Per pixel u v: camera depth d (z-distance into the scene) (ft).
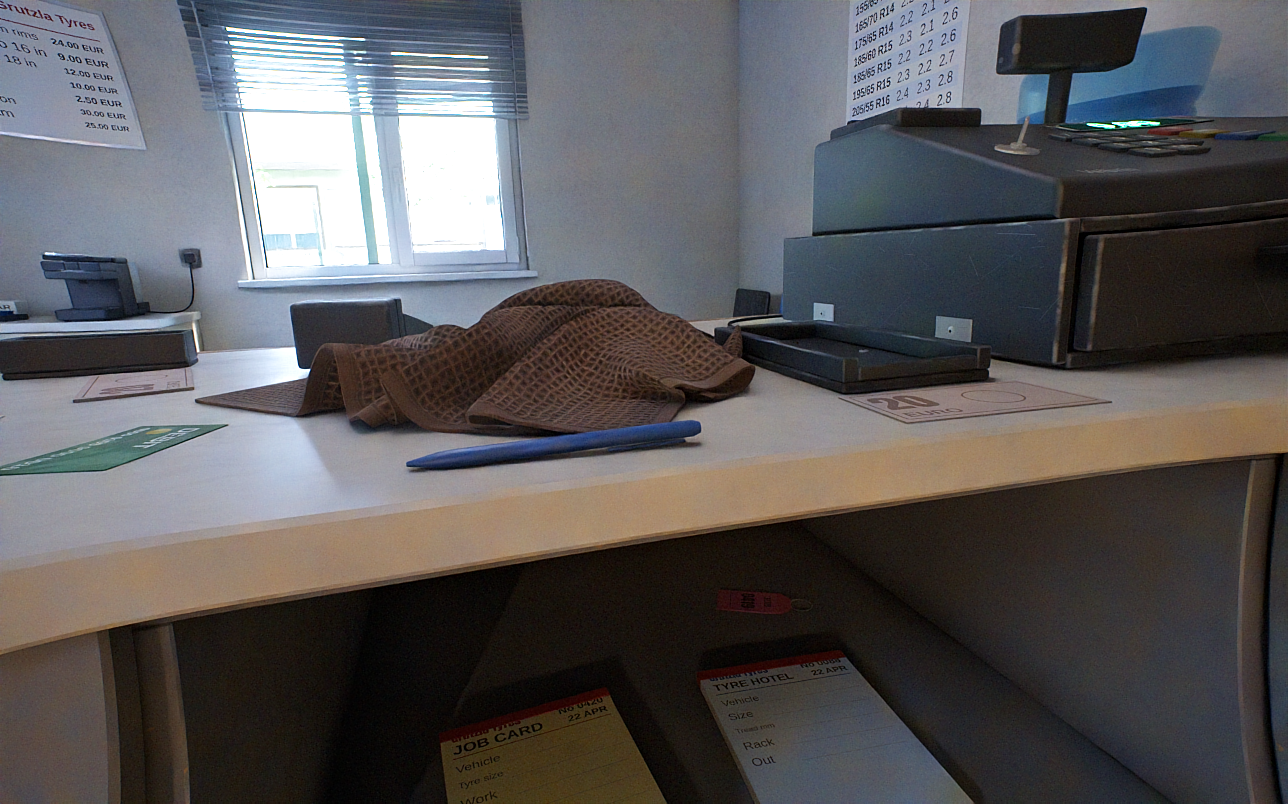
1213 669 1.580
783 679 2.076
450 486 0.946
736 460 1.016
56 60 8.735
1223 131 2.090
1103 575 1.764
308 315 1.939
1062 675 1.919
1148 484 1.632
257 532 0.842
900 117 2.204
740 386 1.494
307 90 9.257
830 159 2.497
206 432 1.306
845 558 2.926
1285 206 1.655
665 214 11.072
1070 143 2.047
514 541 0.935
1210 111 4.639
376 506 0.884
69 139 8.860
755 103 10.519
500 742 1.838
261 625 1.318
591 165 10.608
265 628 1.341
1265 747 1.583
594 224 10.784
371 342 1.970
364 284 10.028
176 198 9.218
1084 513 1.795
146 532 0.832
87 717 0.879
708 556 2.975
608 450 1.078
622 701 2.052
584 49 10.278
